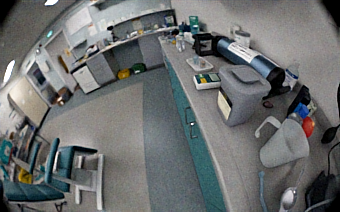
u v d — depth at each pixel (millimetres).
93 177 991
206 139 274
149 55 2185
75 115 2009
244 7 371
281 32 238
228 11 535
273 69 235
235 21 535
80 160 1167
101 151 1290
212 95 370
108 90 2325
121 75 2638
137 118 1572
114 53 2467
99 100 2137
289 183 114
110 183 981
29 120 1713
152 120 1497
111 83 2530
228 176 196
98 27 1798
